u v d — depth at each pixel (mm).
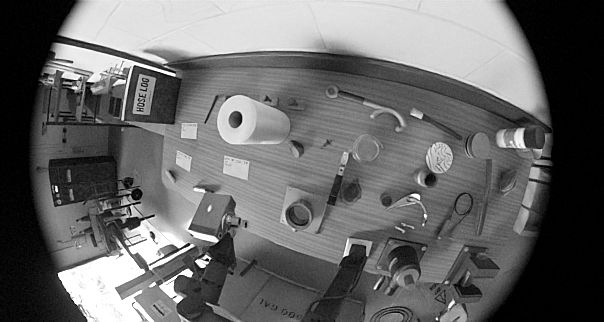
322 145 592
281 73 630
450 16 167
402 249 474
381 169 529
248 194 701
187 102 812
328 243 597
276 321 1091
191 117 802
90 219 2607
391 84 503
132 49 527
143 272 1400
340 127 569
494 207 367
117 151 3139
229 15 340
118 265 4635
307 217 612
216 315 246
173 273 1545
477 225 378
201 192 798
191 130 802
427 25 219
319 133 594
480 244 383
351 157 561
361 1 229
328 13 290
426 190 477
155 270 1421
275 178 656
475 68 254
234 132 435
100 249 2968
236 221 462
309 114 602
